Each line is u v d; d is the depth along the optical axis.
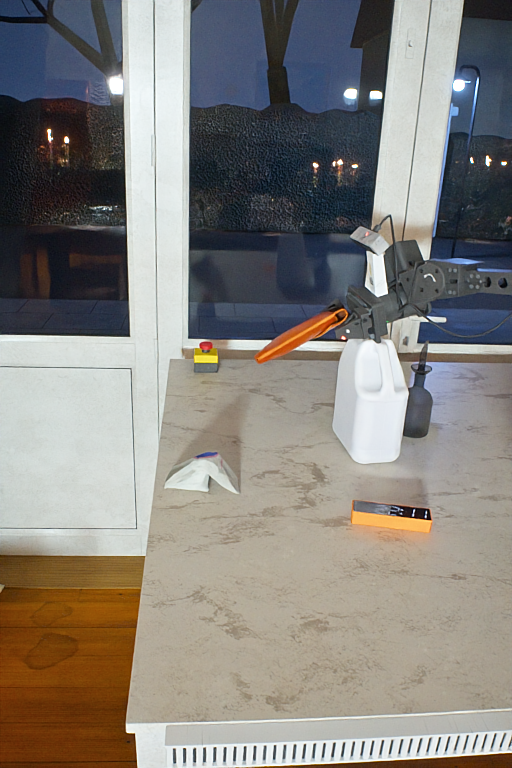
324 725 0.804
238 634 0.940
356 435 1.392
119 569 2.414
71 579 2.348
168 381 1.816
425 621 0.979
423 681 0.871
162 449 1.450
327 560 1.109
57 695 1.877
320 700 0.836
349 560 1.111
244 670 0.878
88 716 1.816
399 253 1.056
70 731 1.767
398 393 1.357
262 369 1.932
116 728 1.784
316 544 1.150
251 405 1.690
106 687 1.914
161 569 1.068
